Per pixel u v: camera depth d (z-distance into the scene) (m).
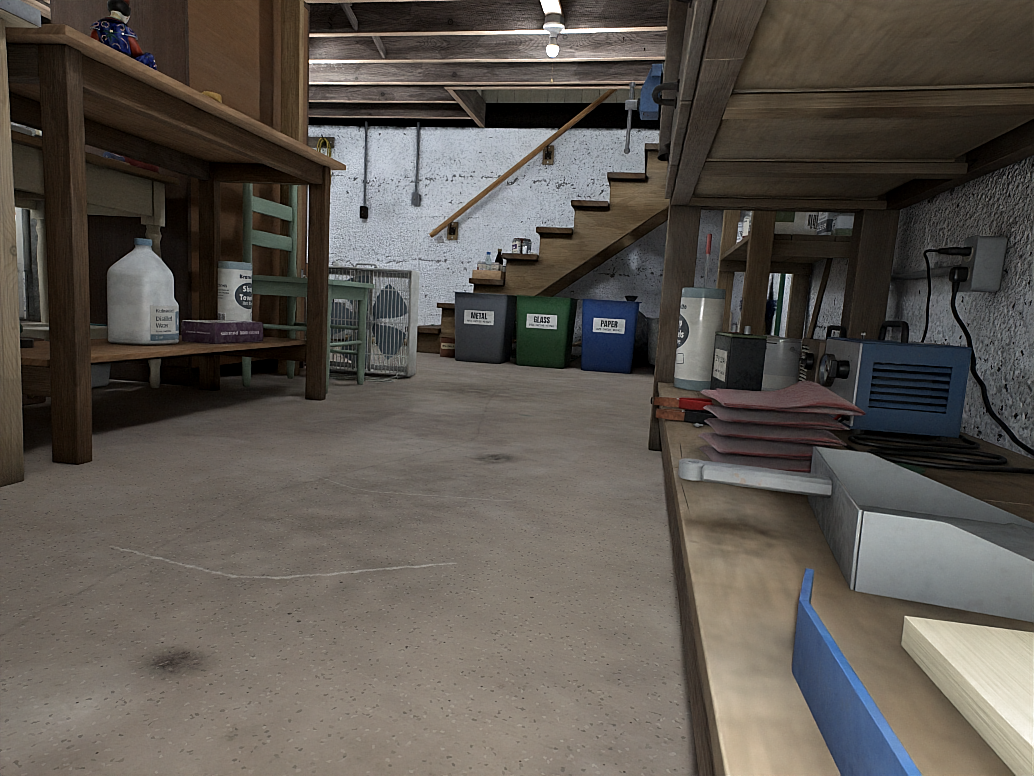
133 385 2.570
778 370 2.136
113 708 0.628
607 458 1.784
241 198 2.868
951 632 0.392
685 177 1.459
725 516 0.651
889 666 0.386
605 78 4.323
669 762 0.594
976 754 0.313
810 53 0.824
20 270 5.730
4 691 0.648
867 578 0.487
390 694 0.669
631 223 4.606
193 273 2.607
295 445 1.722
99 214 2.513
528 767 0.576
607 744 0.613
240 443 1.710
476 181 5.650
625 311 4.199
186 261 2.575
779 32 0.769
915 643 0.395
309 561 0.985
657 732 0.635
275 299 3.184
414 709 0.647
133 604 0.828
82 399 1.425
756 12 0.664
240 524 1.124
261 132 1.937
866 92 0.932
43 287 2.564
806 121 1.099
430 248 5.802
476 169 5.649
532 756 0.590
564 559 1.049
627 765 0.587
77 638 0.745
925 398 1.163
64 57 1.332
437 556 1.031
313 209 2.390
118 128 2.020
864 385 1.174
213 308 2.510
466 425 2.141
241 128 1.897
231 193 2.799
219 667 0.701
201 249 2.493
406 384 3.080
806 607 0.357
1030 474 0.941
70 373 1.409
